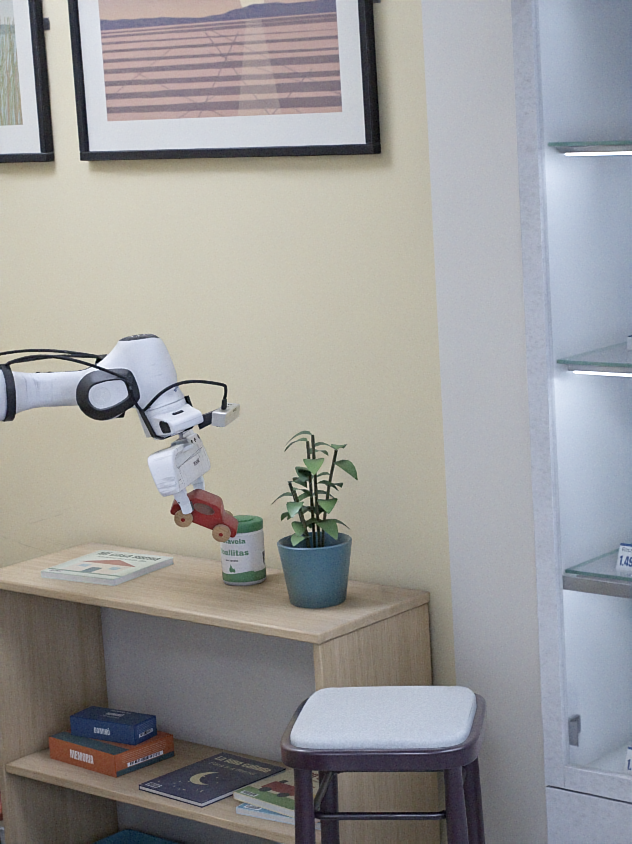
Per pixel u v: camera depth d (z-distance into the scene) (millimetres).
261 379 3925
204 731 4153
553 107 2994
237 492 4015
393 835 3702
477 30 3476
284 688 3990
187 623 4131
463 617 3709
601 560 3132
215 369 3997
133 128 4012
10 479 4441
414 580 3767
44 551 4409
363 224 3703
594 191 3090
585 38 3045
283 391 3894
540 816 3673
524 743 3668
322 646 3518
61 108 4148
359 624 3580
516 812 3706
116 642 4276
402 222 3646
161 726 4231
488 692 3701
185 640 4143
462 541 3681
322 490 3722
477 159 3521
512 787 3702
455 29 3505
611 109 3110
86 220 4156
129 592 3852
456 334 3612
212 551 4086
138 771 4025
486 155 3508
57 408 4307
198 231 3965
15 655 4121
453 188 3563
